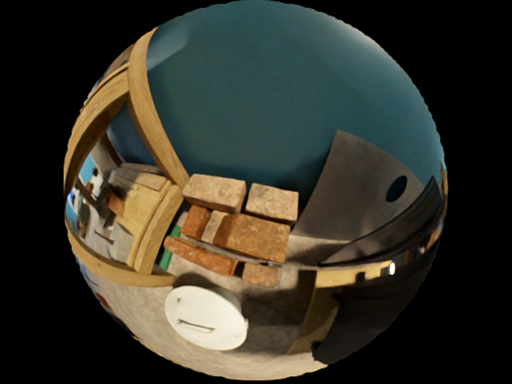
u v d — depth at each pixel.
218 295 0.209
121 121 0.265
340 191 0.306
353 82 0.105
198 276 0.407
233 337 0.115
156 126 0.238
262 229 0.295
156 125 0.237
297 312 0.296
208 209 0.428
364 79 0.080
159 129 0.254
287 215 0.320
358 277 0.271
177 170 0.387
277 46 0.096
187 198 0.380
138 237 0.254
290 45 0.087
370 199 0.285
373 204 0.292
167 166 0.333
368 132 0.178
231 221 0.320
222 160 0.404
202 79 0.178
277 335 0.217
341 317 0.118
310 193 0.435
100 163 0.489
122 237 0.193
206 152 0.387
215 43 0.091
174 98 0.219
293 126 0.248
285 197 0.356
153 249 0.286
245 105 0.230
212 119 0.275
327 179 0.294
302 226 0.465
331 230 0.443
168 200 0.369
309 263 0.441
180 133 0.331
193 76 0.168
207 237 0.345
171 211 0.387
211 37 0.071
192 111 0.258
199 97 0.221
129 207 0.323
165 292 0.318
